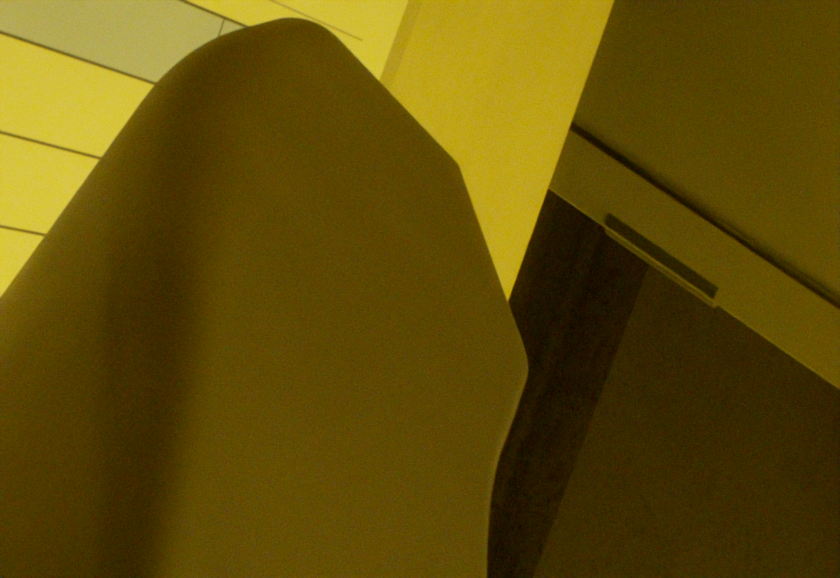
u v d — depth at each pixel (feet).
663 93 2.256
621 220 2.298
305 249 0.290
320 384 0.264
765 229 2.200
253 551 0.227
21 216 1.120
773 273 2.204
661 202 2.271
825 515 9.290
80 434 0.240
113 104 1.149
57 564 0.225
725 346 9.513
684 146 2.246
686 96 2.242
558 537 10.033
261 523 0.232
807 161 2.171
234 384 0.245
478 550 0.271
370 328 0.291
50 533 0.232
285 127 0.326
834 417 9.245
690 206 2.273
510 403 0.323
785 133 2.182
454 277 0.350
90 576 0.215
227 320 0.254
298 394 0.257
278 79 0.344
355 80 0.393
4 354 0.292
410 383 0.289
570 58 1.660
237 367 0.248
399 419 0.277
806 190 2.173
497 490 10.165
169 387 0.236
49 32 1.077
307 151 0.327
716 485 9.570
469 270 0.362
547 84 1.643
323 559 0.238
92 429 0.237
